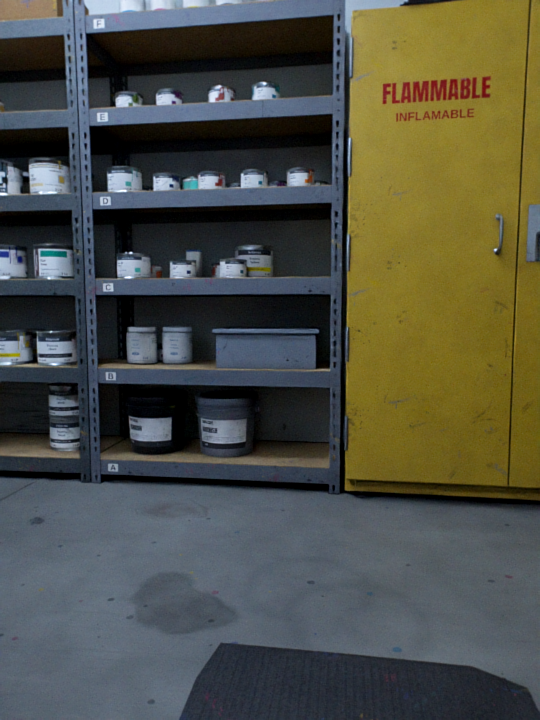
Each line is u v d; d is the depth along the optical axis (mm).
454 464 1894
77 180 2080
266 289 2016
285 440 2449
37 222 2511
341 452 2414
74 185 2083
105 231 2482
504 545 1613
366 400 1917
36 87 2468
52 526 1756
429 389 1883
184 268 2106
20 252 2228
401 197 1840
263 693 988
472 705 962
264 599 1312
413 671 1048
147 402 2183
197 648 1127
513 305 1820
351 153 1848
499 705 963
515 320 1824
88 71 2414
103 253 2493
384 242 1861
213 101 2033
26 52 2286
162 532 1703
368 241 1868
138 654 1109
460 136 1797
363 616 1241
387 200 1847
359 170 1852
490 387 1853
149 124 2179
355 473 1946
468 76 1778
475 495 1932
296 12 1915
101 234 2486
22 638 1167
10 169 2178
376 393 1910
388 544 1615
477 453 1879
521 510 1891
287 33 2118
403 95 1810
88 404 2160
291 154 2333
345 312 2359
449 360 1865
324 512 1866
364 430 1928
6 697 994
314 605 1286
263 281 2015
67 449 2290
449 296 1846
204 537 1665
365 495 2013
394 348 1887
